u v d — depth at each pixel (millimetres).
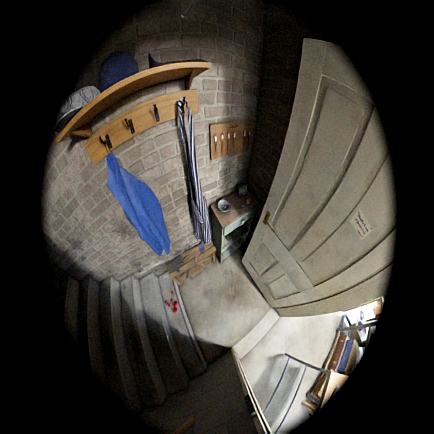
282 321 1060
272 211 729
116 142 323
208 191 969
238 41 300
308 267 539
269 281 1081
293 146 416
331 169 276
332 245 348
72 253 299
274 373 659
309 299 557
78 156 189
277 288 960
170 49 228
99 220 438
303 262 575
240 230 1462
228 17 181
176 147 582
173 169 656
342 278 287
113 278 763
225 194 1128
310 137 322
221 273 1535
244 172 1094
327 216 351
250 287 1400
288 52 250
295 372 572
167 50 225
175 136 536
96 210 395
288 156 466
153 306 923
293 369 611
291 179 511
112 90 130
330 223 341
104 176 362
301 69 191
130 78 149
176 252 1222
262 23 212
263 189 1001
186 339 887
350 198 215
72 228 269
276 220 732
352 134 135
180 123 467
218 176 931
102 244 525
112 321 479
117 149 355
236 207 1044
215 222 1096
